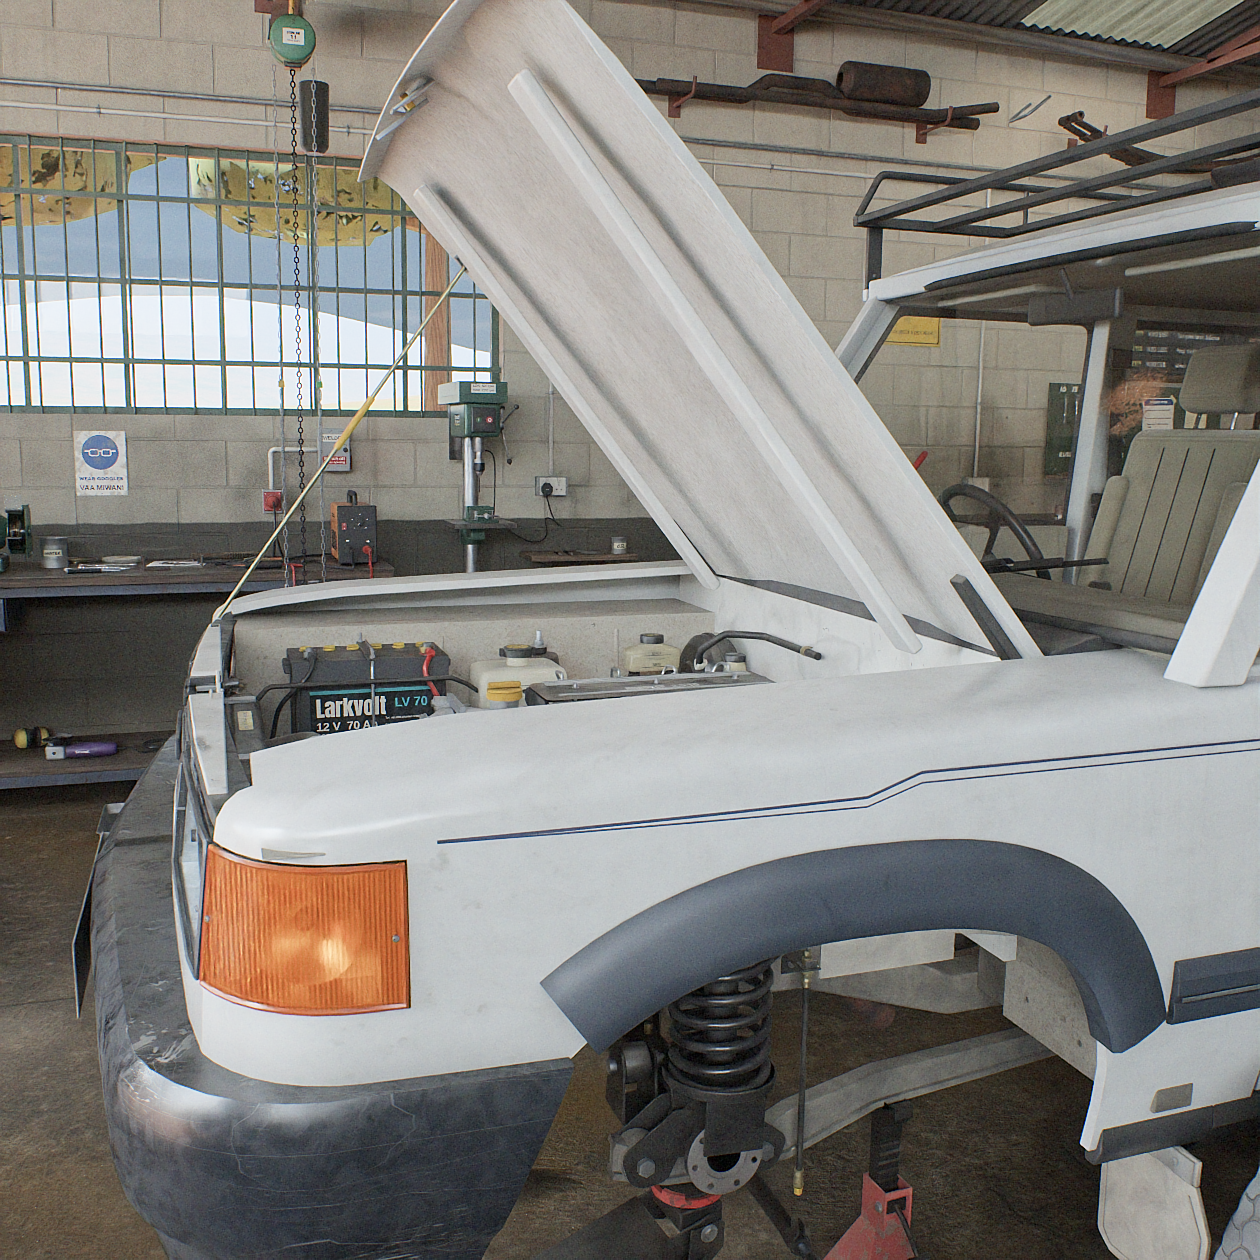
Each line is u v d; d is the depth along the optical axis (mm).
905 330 6159
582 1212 2289
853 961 1916
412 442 5460
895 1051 2912
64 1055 2831
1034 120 6224
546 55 1529
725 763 1323
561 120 1587
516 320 2405
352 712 2427
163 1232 1254
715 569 2813
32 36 4744
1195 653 1576
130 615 5183
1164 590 2980
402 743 1360
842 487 1903
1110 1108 1595
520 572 2858
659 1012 2495
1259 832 1572
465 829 1235
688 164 1455
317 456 5315
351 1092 1224
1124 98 6378
